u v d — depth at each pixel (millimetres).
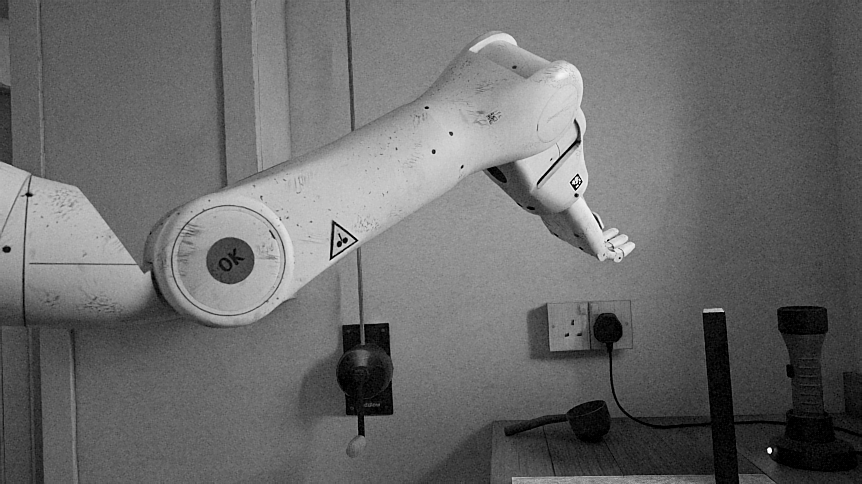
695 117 1134
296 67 1214
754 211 1119
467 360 1165
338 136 1202
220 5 1049
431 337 1173
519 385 1154
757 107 1123
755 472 824
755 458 877
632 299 1137
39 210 354
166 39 1065
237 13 1046
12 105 1084
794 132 1115
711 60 1133
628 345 1104
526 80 510
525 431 1068
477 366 1163
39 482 2520
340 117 1202
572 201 651
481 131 502
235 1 1047
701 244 1127
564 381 1146
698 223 1128
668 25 1143
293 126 1212
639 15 1149
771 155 1118
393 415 1177
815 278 1105
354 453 1033
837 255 1102
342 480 1184
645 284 1135
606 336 1084
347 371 1129
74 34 1083
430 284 1176
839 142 1100
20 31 1086
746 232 1119
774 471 823
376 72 1197
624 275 1140
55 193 368
